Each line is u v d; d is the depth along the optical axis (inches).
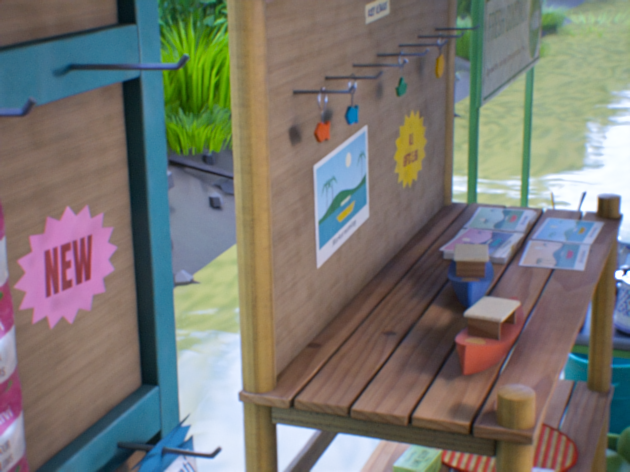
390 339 62.79
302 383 57.30
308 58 58.51
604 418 85.47
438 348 61.41
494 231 80.77
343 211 65.94
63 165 39.65
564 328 63.94
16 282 37.61
